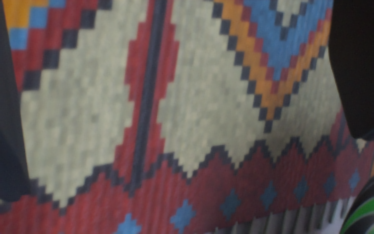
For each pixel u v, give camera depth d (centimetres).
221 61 49.3
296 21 56.2
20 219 38.2
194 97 47.9
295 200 64.4
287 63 56.8
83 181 41.5
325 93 63.6
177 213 49.9
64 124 39.1
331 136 66.9
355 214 44.2
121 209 45.0
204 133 49.9
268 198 60.1
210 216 53.4
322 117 64.4
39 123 37.6
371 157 76.6
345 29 6.9
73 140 40.0
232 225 56.3
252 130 55.0
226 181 53.9
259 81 54.0
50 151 38.7
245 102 53.1
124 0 40.3
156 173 46.9
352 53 6.8
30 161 37.7
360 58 6.7
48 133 38.3
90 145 41.2
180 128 47.6
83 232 42.7
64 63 37.9
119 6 40.1
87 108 40.2
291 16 55.4
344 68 7.1
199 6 45.8
